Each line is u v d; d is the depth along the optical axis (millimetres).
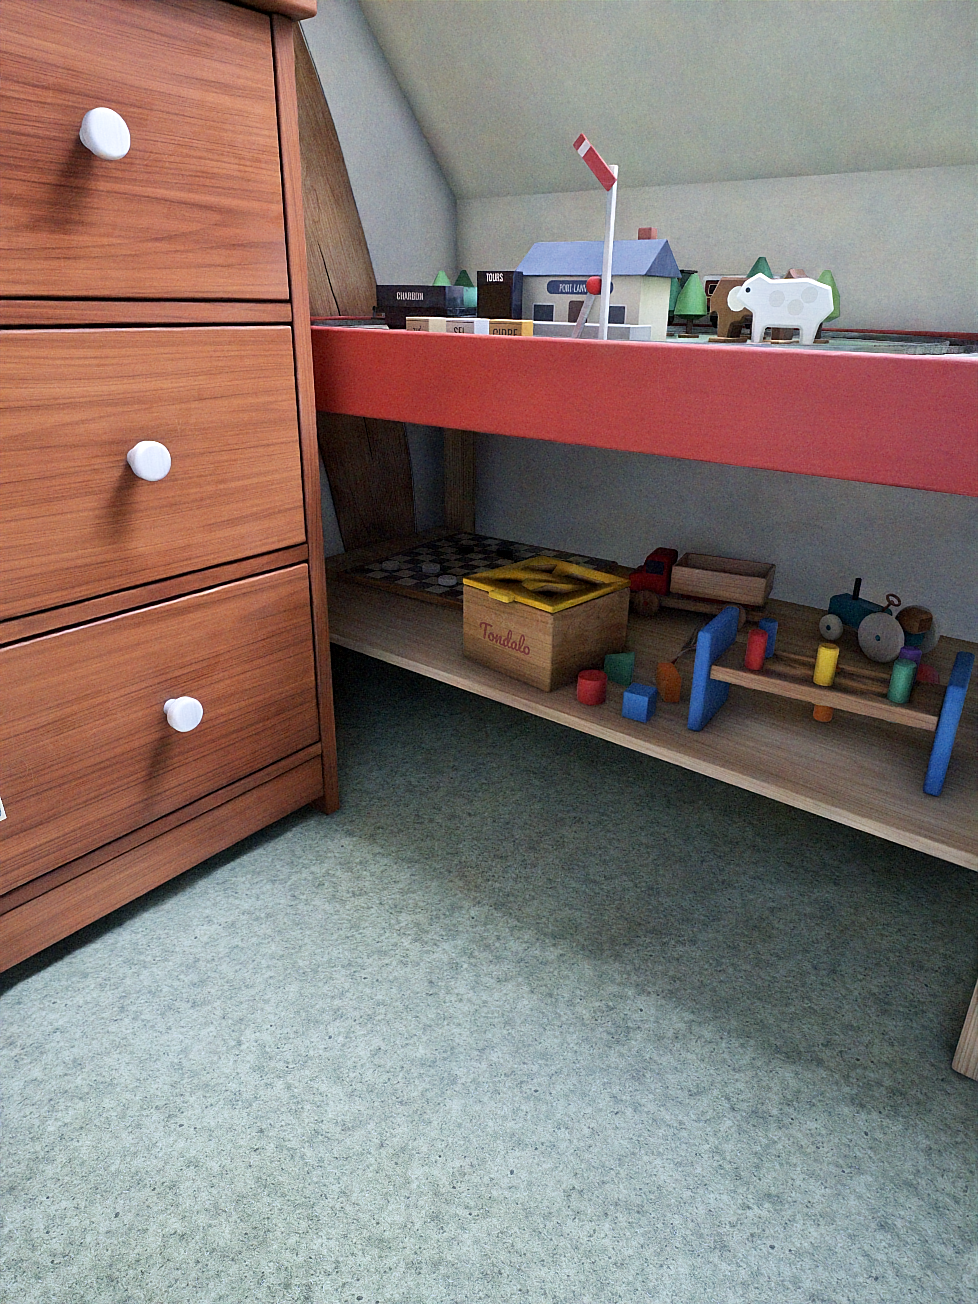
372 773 1160
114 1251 576
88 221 666
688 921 893
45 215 641
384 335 854
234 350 796
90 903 825
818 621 1241
